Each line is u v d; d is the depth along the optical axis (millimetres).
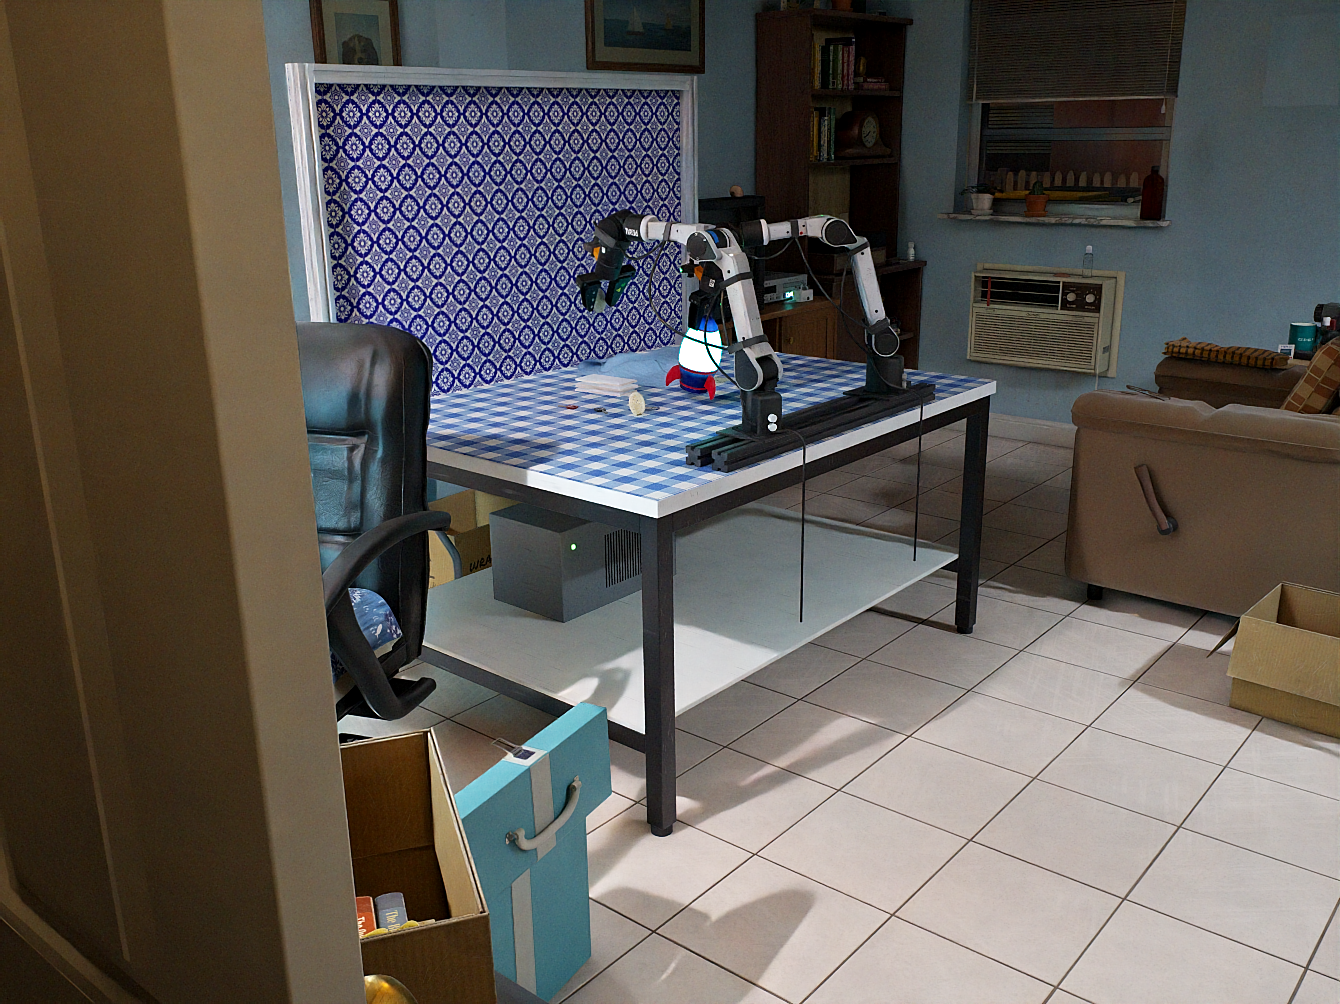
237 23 388
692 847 2432
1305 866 2339
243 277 405
